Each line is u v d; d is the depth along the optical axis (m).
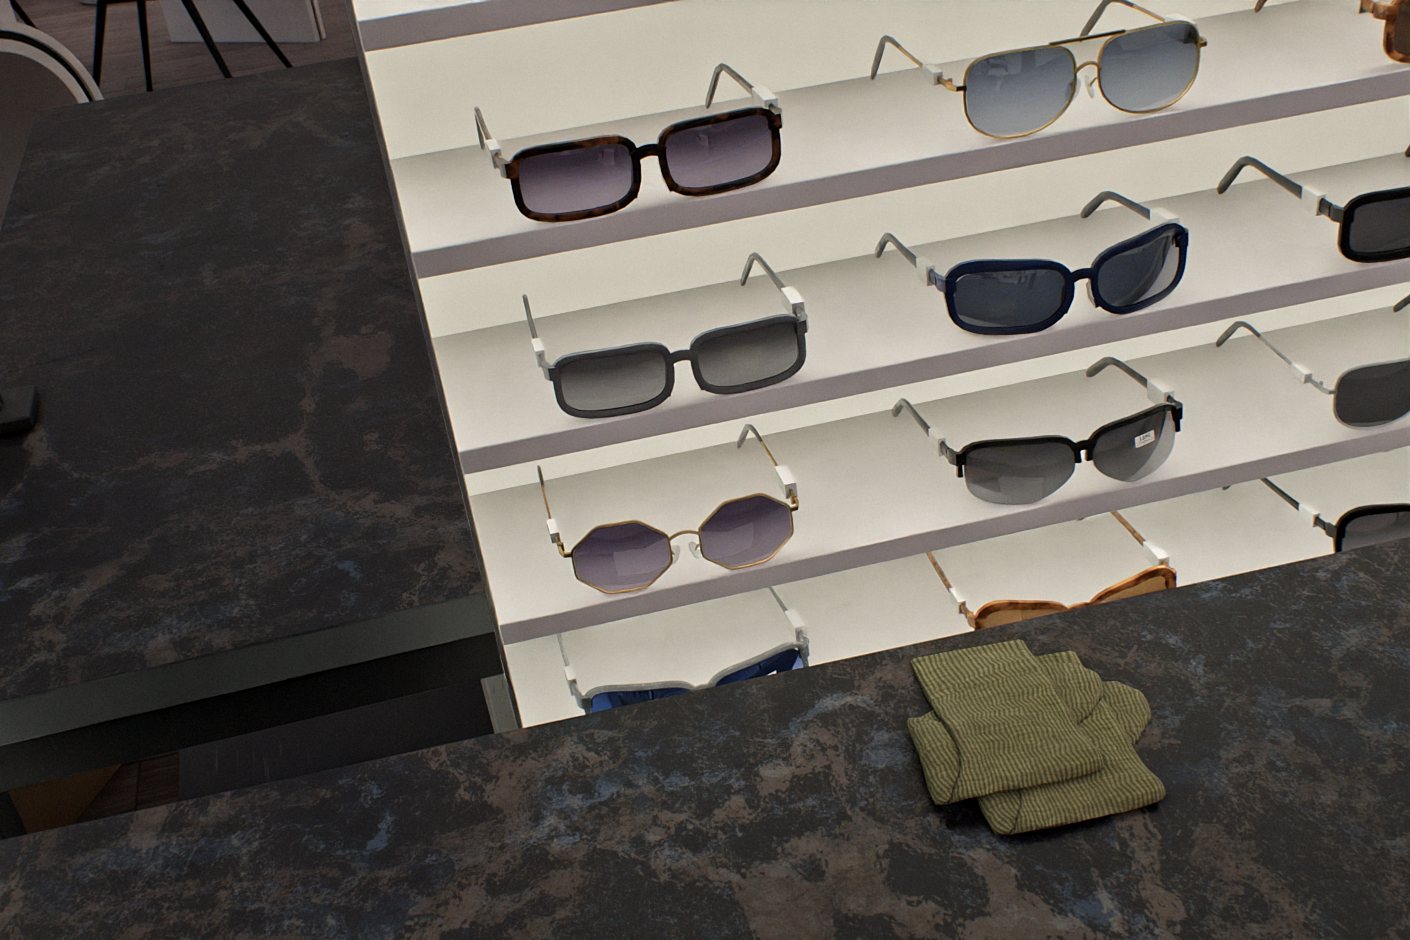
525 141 0.952
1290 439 1.022
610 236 0.835
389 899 0.725
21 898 0.751
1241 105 0.882
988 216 1.059
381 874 0.739
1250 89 0.893
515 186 0.815
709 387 0.894
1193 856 0.695
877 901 0.692
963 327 0.929
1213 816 0.714
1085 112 0.890
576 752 0.800
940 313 0.962
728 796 0.760
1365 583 0.851
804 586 1.148
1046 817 0.714
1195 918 0.664
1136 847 0.703
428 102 0.939
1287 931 0.653
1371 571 0.860
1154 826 0.713
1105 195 1.026
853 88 0.973
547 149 0.806
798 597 1.136
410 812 0.774
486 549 1.011
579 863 0.731
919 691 0.813
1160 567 1.037
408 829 0.764
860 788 0.755
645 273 1.024
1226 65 0.935
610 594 0.952
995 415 1.090
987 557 1.154
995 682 0.796
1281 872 0.681
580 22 0.937
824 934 0.679
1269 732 0.758
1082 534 1.167
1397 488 1.175
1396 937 0.645
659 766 0.784
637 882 0.717
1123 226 1.047
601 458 1.082
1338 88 0.891
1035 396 1.108
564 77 0.950
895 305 0.979
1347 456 1.021
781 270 1.044
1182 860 0.693
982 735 0.750
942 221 1.054
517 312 1.017
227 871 0.752
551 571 0.981
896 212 1.043
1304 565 0.871
